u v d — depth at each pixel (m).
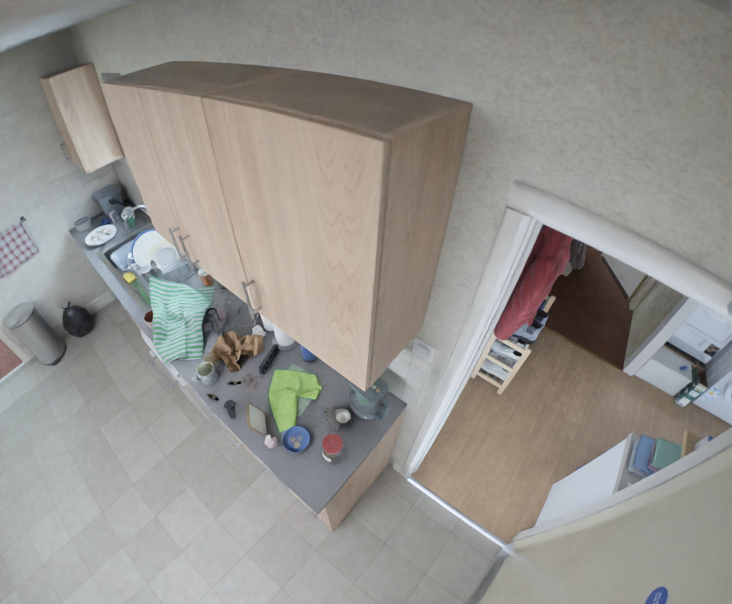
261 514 1.953
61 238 2.528
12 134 1.834
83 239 2.446
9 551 1.543
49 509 1.809
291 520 1.935
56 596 1.429
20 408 2.317
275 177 0.670
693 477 0.658
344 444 1.400
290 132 0.566
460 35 0.557
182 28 1.034
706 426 2.193
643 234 0.542
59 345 2.674
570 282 3.435
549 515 1.761
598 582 0.751
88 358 2.716
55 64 1.832
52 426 2.245
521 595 1.127
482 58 0.560
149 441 2.243
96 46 1.588
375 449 1.470
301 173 0.611
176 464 2.143
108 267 2.187
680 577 0.476
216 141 0.736
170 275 2.133
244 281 1.109
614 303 3.221
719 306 0.479
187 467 2.134
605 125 0.489
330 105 0.581
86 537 1.730
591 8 0.391
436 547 1.820
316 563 1.764
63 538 1.695
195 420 2.378
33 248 2.294
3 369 2.568
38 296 2.550
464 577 1.689
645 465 1.212
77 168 2.379
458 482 2.093
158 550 1.746
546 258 1.488
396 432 1.726
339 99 0.611
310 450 1.380
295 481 1.290
